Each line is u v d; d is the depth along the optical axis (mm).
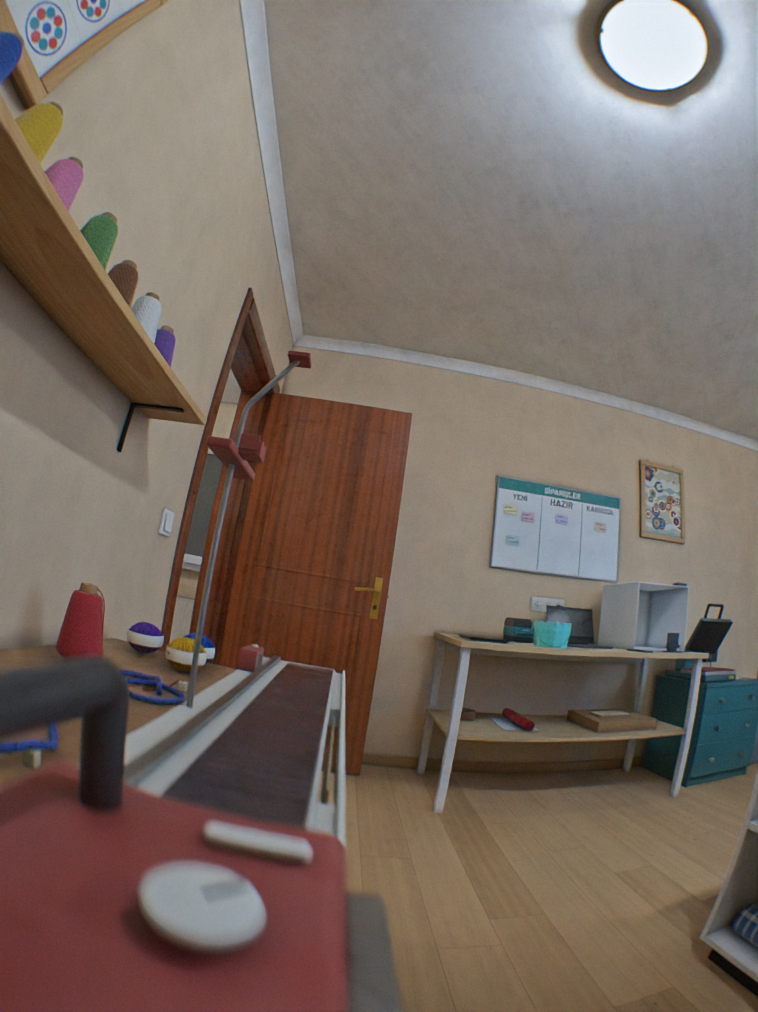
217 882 106
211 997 63
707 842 1176
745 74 631
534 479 2761
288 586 2306
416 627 2515
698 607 2616
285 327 2557
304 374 2845
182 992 62
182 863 128
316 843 169
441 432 2799
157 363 800
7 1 199
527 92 1040
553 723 2150
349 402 2813
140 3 435
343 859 165
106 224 582
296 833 175
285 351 2690
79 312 626
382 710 2393
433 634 2510
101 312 627
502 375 2905
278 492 2418
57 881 89
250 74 1045
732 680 2055
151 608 1310
